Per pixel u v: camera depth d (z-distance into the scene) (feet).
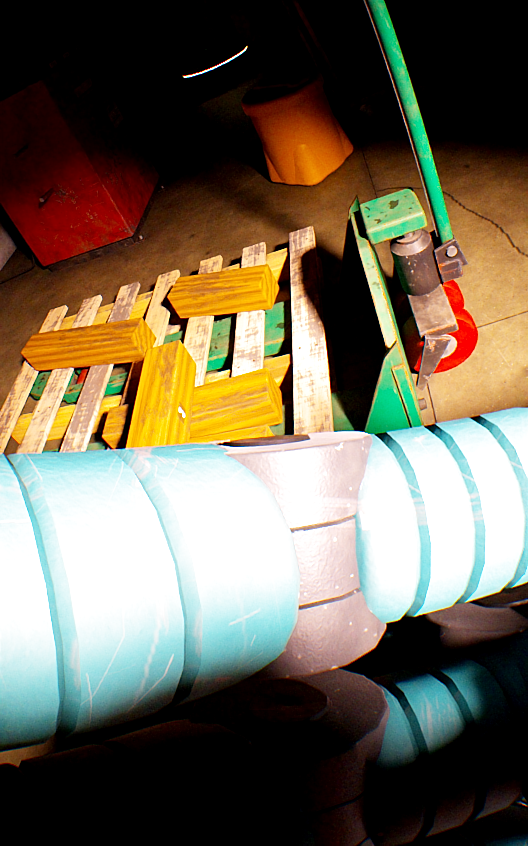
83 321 5.804
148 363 3.709
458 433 0.196
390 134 7.462
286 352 4.692
